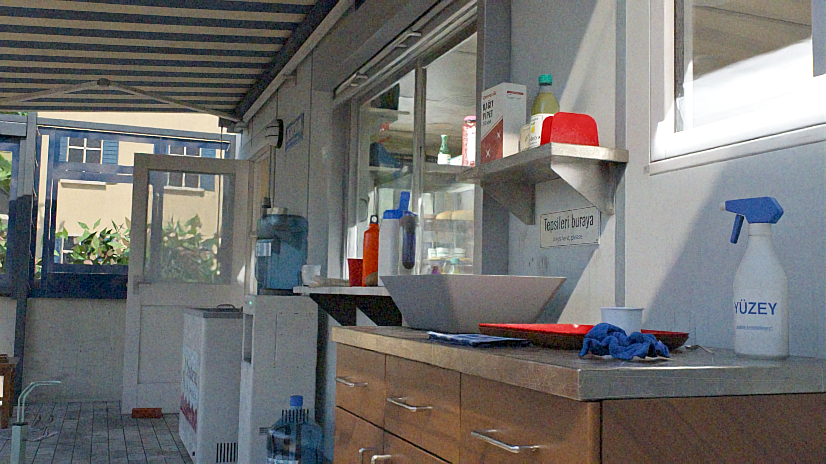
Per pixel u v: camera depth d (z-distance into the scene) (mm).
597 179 1841
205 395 4241
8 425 5614
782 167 1386
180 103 5765
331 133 3881
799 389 1110
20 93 5697
